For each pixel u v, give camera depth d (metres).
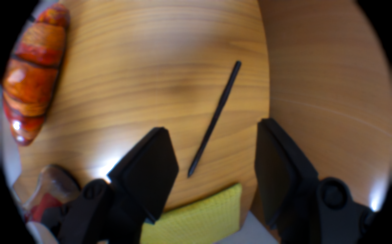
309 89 0.121
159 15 0.075
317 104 0.113
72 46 0.053
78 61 0.061
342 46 0.050
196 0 0.078
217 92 0.111
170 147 0.066
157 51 0.085
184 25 0.084
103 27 0.061
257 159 0.057
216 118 0.111
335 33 0.051
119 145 0.094
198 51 0.095
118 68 0.078
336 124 0.088
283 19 0.115
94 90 0.075
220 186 0.147
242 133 0.134
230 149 0.135
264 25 0.154
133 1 0.061
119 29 0.067
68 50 0.053
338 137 0.086
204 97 0.108
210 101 0.111
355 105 0.057
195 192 0.136
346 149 0.072
